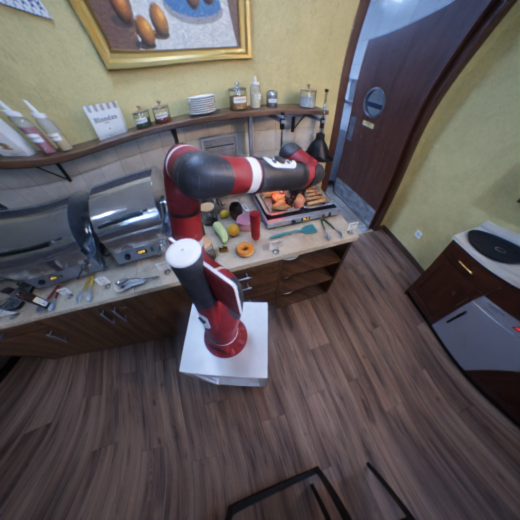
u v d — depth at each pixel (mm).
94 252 968
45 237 749
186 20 645
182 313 1316
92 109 693
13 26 593
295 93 1017
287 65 872
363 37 1724
